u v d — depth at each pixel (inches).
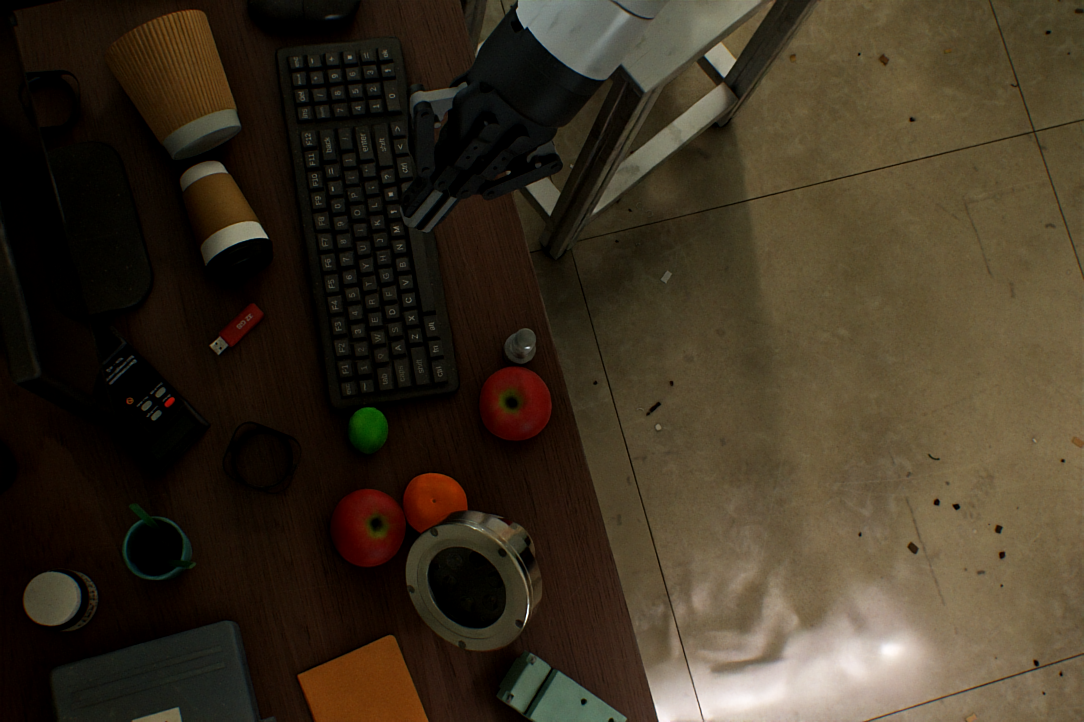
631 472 84.80
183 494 52.44
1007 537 86.96
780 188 89.52
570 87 35.25
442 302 54.53
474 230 55.79
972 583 86.12
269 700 51.41
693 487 85.10
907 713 84.08
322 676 51.59
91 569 51.51
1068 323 90.21
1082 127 93.02
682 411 85.92
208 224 52.24
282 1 55.30
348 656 51.84
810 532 85.47
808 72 91.32
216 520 52.40
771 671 83.55
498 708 52.37
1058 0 94.58
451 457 53.94
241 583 52.08
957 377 88.56
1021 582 86.52
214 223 52.17
